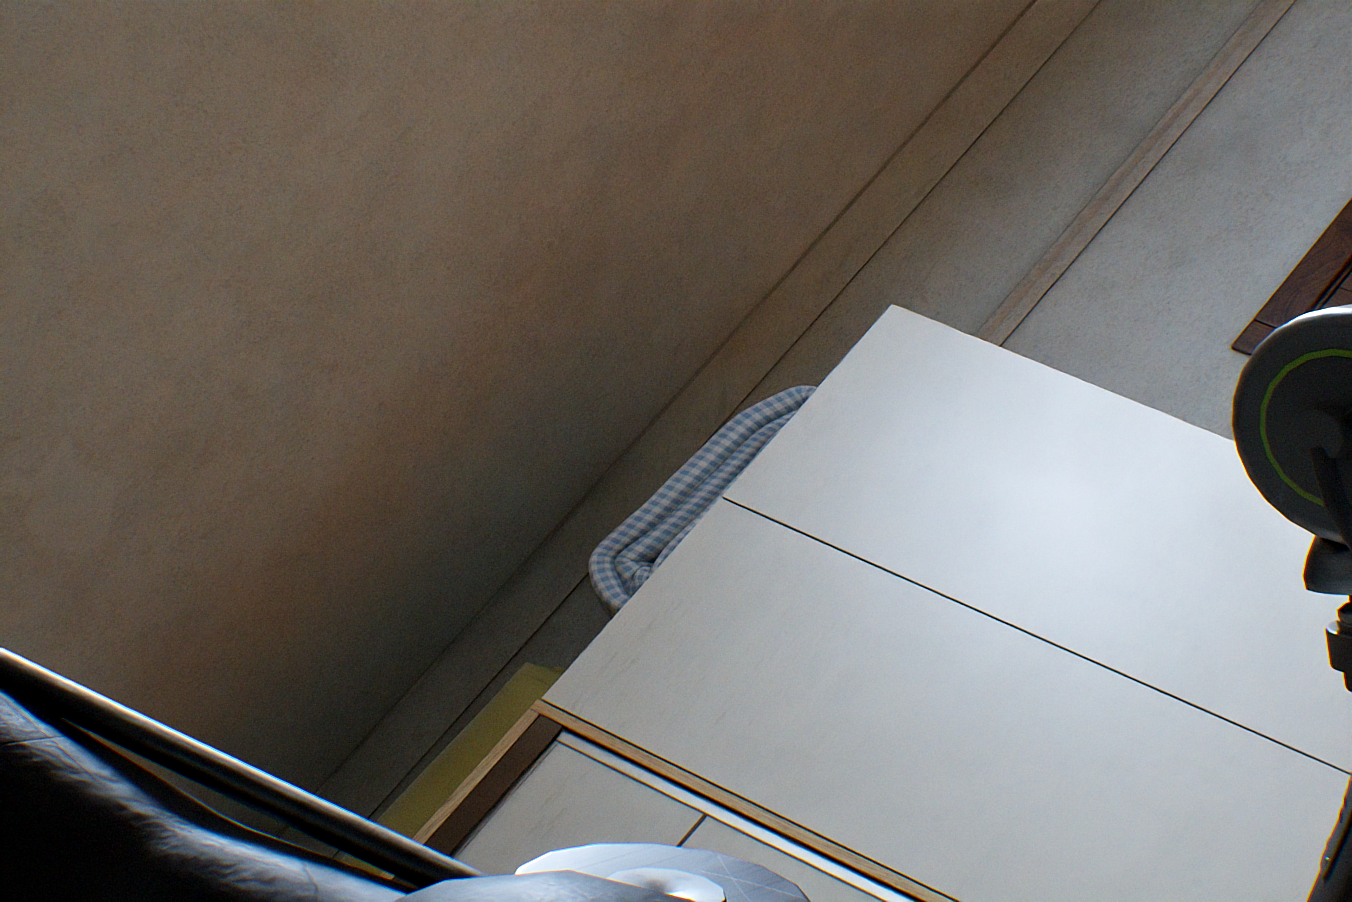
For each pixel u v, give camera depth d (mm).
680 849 177
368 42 3600
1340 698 3662
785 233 4751
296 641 4215
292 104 3545
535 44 3893
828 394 4056
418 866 126
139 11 3232
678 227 4462
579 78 4023
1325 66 4905
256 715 4235
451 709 4591
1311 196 4775
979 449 3962
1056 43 5036
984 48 4971
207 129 3440
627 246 4371
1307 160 4814
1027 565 3854
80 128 3258
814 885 3692
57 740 131
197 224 3522
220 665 4086
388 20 3608
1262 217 4773
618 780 3827
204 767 131
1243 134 4866
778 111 4518
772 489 3995
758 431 4211
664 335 4609
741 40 4314
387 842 127
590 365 4473
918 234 4893
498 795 3836
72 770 128
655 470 4742
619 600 4077
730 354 4798
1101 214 4827
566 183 4141
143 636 3894
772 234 4717
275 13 3426
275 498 3975
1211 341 4671
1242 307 4692
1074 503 3889
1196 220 4796
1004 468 3938
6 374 3381
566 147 4091
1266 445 745
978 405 3998
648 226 4389
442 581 4463
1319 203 4765
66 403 3500
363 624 4342
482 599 4595
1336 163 4799
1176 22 5016
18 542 3567
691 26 4182
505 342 4239
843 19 4526
